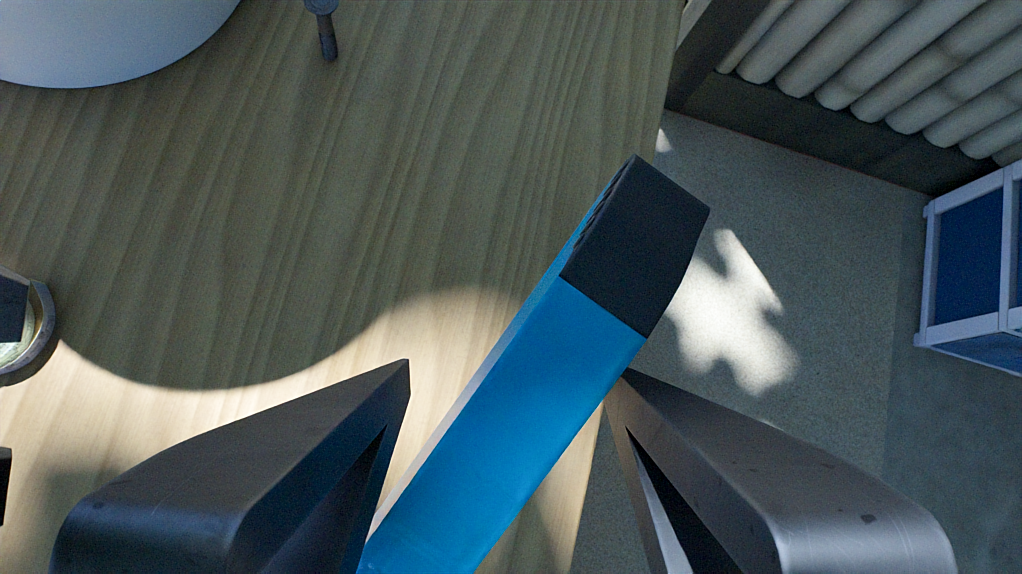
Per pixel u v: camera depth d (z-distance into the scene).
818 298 1.433
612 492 1.257
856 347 1.421
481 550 0.122
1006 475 1.413
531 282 0.482
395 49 0.506
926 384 1.429
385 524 0.122
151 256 0.440
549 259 0.489
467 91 0.509
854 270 1.465
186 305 0.436
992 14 1.033
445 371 0.456
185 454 0.085
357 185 0.476
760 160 1.488
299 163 0.472
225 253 0.449
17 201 0.433
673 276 0.120
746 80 1.324
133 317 0.429
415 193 0.482
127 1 0.395
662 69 0.545
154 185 0.451
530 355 0.117
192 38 0.463
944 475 1.387
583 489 0.454
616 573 1.223
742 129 1.478
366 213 0.472
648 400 0.114
